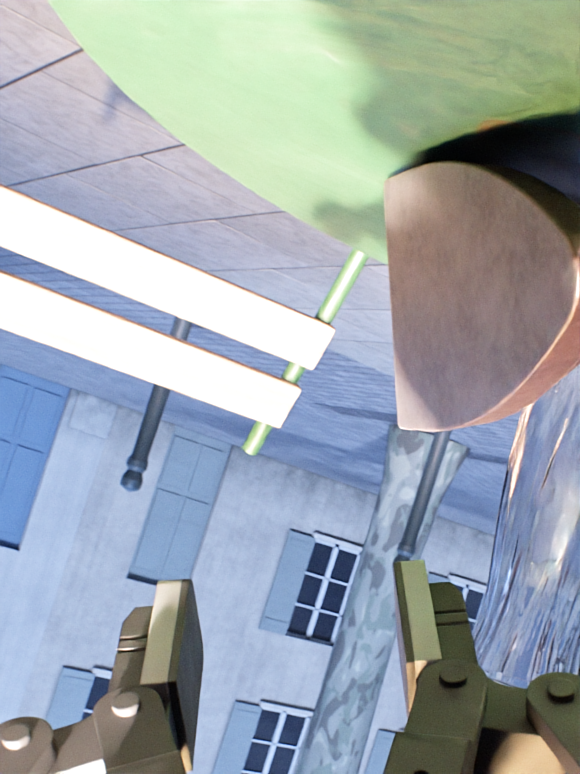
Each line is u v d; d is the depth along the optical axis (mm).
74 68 2778
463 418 463
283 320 1122
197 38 434
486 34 360
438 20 360
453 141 457
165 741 201
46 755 201
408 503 8076
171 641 227
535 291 400
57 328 1054
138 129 3106
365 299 4342
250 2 389
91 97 2962
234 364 1132
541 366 406
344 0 366
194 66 463
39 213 993
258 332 1120
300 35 403
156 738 202
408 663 218
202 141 558
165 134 3082
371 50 397
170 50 454
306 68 430
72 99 3027
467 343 452
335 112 465
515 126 423
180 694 220
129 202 3972
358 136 484
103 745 201
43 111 3216
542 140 428
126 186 3764
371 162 512
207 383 1133
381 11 366
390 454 8142
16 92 3120
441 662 215
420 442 7977
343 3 369
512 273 413
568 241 377
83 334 1065
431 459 6078
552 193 405
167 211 3930
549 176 461
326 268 4039
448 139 456
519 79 384
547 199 398
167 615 234
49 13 2476
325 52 410
